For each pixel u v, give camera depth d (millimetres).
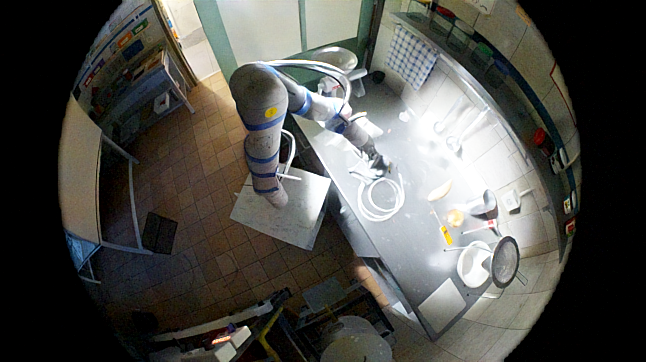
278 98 315
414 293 757
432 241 847
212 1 492
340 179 967
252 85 295
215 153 2017
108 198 1775
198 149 2036
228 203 1810
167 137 2113
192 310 1389
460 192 938
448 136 965
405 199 928
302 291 1526
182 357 276
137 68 1486
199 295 1459
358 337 650
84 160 866
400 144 1042
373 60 1204
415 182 961
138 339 714
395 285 1110
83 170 832
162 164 1968
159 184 1872
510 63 427
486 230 850
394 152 1023
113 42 930
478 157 821
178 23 2330
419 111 1087
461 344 486
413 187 951
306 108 454
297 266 1610
